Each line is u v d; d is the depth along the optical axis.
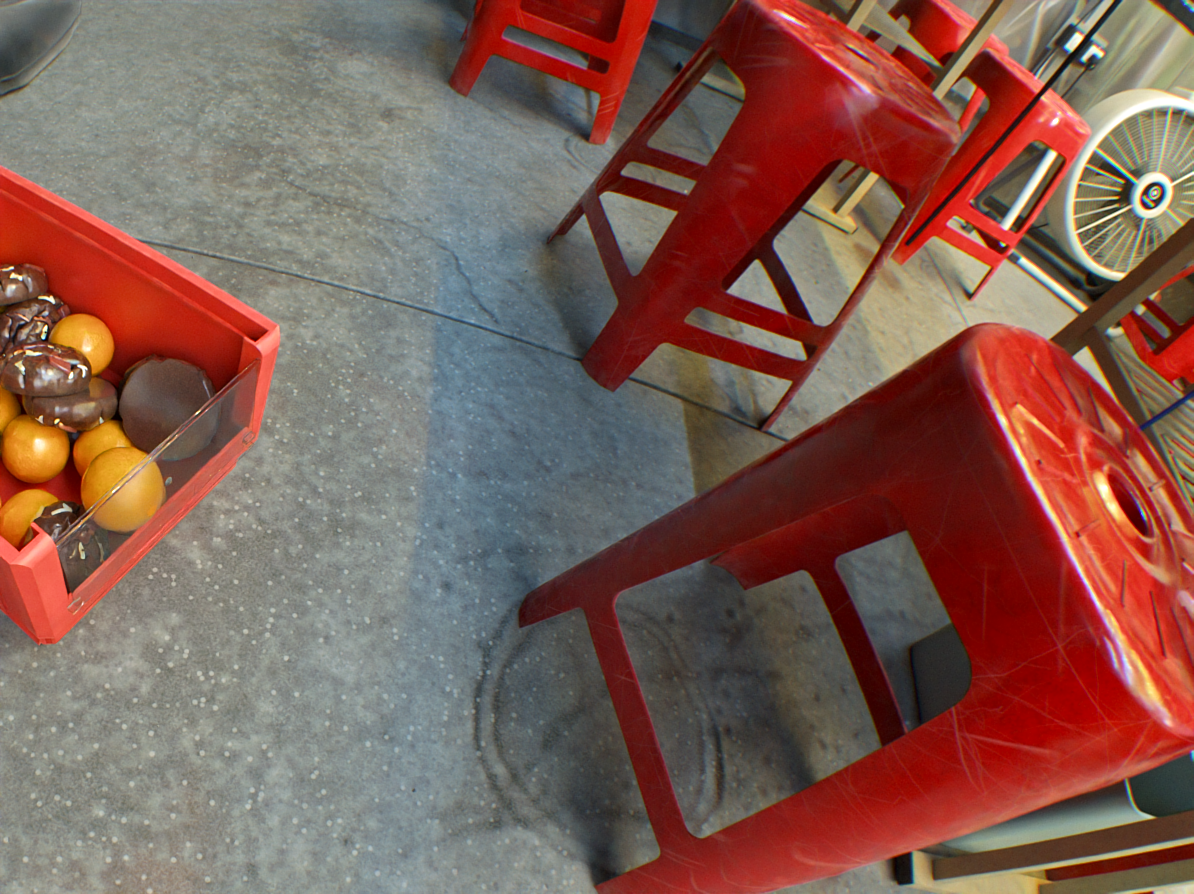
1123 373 0.378
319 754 0.615
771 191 0.548
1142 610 0.186
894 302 1.004
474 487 0.745
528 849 0.577
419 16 1.342
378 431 0.774
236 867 0.571
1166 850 0.386
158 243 0.911
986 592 0.237
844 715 0.631
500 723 0.629
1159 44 0.947
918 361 0.299
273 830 0.585
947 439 0.257
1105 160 0.909
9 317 0.711
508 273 0.915
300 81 1.142
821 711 0.634
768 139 0.522
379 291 0.880
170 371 0.635
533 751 0.617
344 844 0.580
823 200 1.151
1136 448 0.240
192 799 0.596
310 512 0.724
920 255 1.113
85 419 0.641
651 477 0.764
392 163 1.026
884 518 0.488
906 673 0.654
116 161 0.997
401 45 1.252
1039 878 0.529
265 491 0.734
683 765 0.609
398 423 0.781
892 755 0.296
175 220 0.931
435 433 0.776
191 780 0.603
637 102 1.240
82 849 0.575
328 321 0.849
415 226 0.950
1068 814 0.399
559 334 0.864
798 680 0.650
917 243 1.022
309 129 1.060
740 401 0.834
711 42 0.569
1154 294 0.970
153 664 0.648
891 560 0.728
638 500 0.748
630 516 0.737
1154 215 0.847
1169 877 0.344
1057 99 0.737
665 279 0.689
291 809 0.593
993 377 0.243
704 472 0.773
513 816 0.590
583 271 0.932
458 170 1.030
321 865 0.572
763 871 0.400
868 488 0.307
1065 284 1.219
